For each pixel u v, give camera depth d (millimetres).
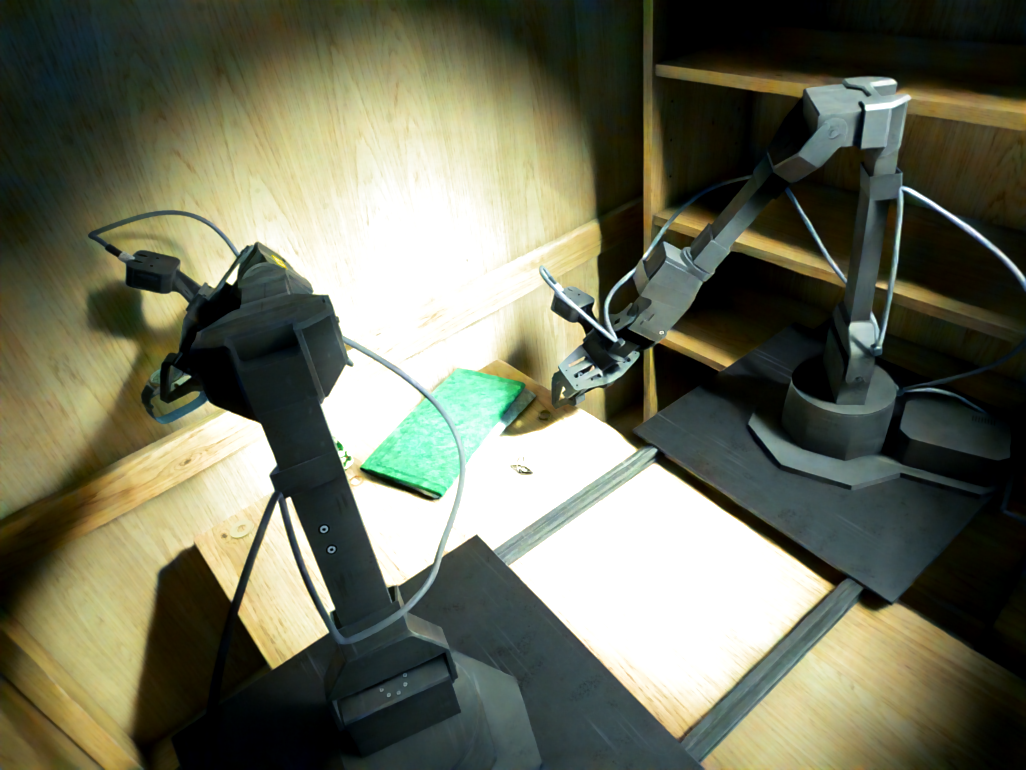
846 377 809
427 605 773
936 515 794
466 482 958
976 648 897
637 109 1296
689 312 1398
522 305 1306
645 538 847
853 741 635
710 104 1185
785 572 786
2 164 706
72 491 870
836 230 1086
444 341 1211
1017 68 845
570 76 1156
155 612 1044
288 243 945
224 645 406
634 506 889
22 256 749
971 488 808
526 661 706
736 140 1280
